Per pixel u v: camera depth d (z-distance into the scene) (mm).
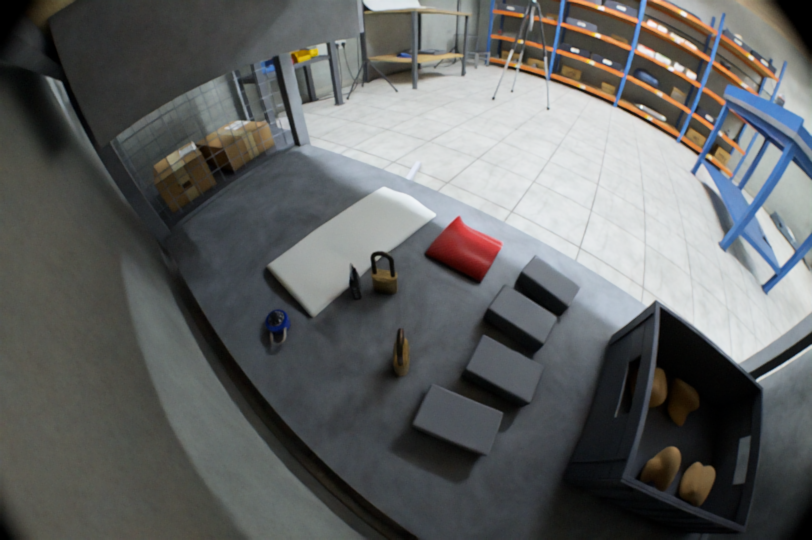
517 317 436
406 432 371
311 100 1901
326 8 368
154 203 871
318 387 414
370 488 321
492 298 506
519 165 1176
